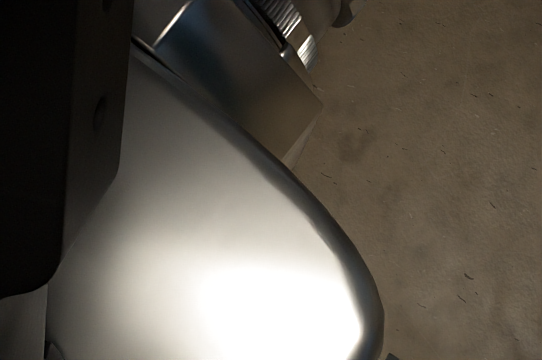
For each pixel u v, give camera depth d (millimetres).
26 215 84
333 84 219
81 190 87
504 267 210
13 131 81
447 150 215
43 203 84
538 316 208
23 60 78
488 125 215
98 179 90
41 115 80
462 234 212
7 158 82
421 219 213
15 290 88
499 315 209
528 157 214
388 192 214
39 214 84
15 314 96
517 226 212
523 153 214
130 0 87
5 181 83
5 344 96
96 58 82
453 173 214
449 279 211
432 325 209
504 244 211
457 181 214
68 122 80
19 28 77
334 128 217
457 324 209
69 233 86
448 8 220
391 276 212
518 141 214
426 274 211
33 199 84
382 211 214
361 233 213
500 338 208
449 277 211
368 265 212
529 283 210
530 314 209
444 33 219
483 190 213
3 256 87
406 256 212
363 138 217
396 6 221
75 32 76
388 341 209
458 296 210
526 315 209
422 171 215
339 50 220
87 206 89
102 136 89
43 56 78
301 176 216
